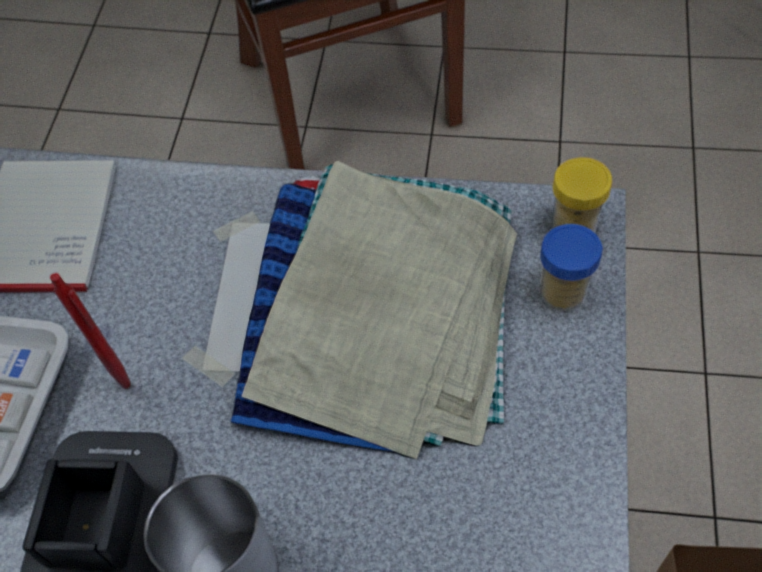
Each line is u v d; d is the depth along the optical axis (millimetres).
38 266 736
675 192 1938
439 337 649
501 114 2075
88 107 2122
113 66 2191
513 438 651
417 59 2177
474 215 707
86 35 2250
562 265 655
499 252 711
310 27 2246
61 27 2267
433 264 680
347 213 707
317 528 620
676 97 2083
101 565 589
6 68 2195
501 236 714
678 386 1694
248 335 675
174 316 715
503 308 706
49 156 807
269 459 648
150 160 802
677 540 1540
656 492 1586
